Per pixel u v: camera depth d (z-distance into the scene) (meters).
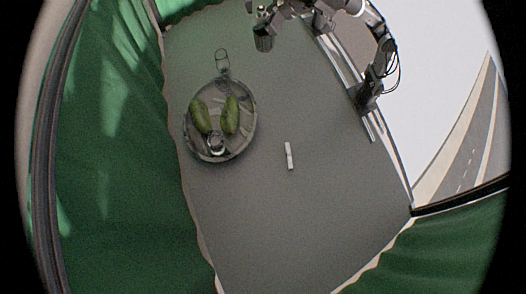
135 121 0.447
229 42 0.919
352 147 0.769
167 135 0.695
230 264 0.649
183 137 0.782
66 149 0.153
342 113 0.812
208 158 0.705
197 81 0.856
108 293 0.150
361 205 0.703
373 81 0.666
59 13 0.131
